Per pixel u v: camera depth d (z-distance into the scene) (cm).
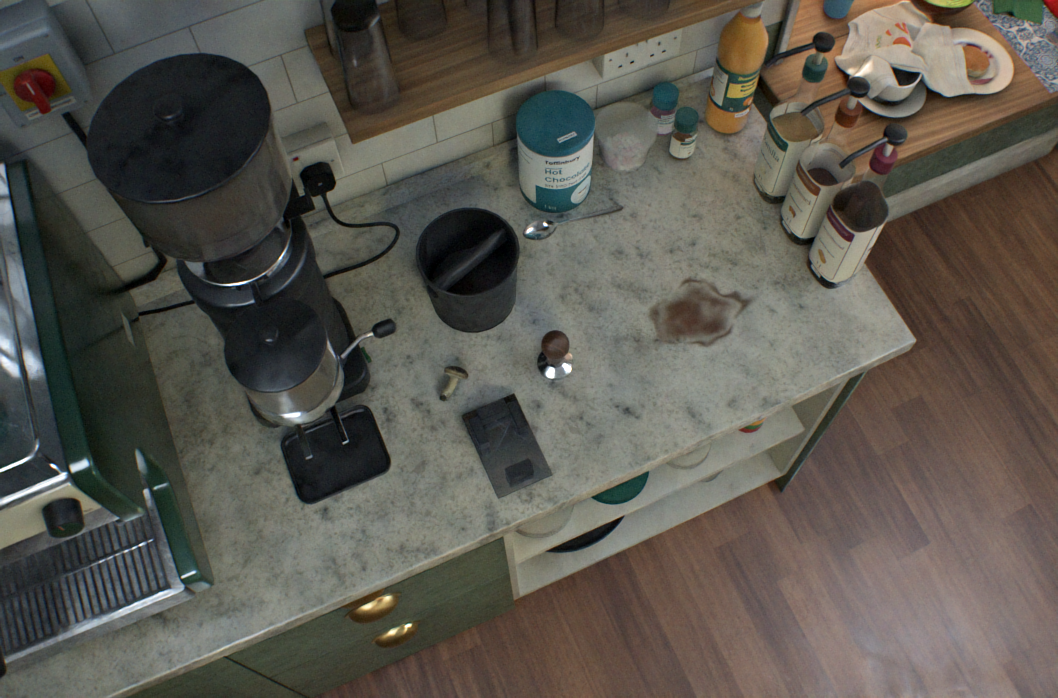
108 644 133.0
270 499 142.4
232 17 119.8
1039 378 246.3
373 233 163.0
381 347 153.4
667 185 166.2
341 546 139.1
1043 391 244.6
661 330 153.7
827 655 216.6
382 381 150.7
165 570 129.8
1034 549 225.9
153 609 126.4
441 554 138.3
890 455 237.9
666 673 215.9
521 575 214.9
